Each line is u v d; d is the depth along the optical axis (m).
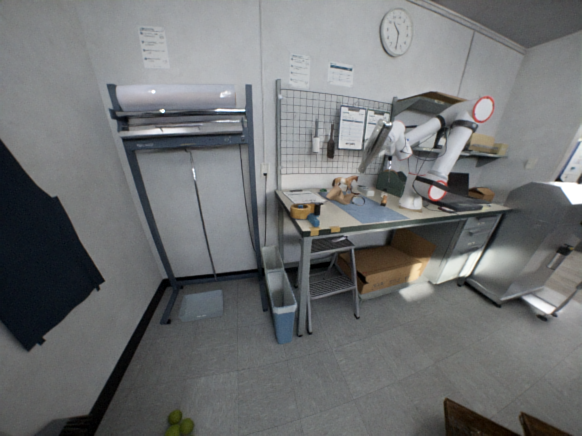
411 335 1.160
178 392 0.840
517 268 1.170
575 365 0.869
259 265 1.542
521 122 1.545
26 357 0.488
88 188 0.819
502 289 1.269
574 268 1.771
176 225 1.372
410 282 1.448
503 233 1.257
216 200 1.374
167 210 1.304
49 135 0.628
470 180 1.995
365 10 1.029
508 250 1.227
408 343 1.107
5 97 0.484
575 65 1.160
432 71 1.312
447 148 0.798
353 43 1.107
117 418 0.711
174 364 0.970
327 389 0.885
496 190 1.843
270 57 1.044
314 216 0.847
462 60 1.324
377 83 1.265
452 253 1.264
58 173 0.664
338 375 0.951
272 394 0.863
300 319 1.095
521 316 1.224
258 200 1.460
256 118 1.193
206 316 1.289
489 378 0.864
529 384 0.813
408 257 1.523
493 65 1.408
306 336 1.194
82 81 0.779
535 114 1.437
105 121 0.942
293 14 0.963
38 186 0.571
